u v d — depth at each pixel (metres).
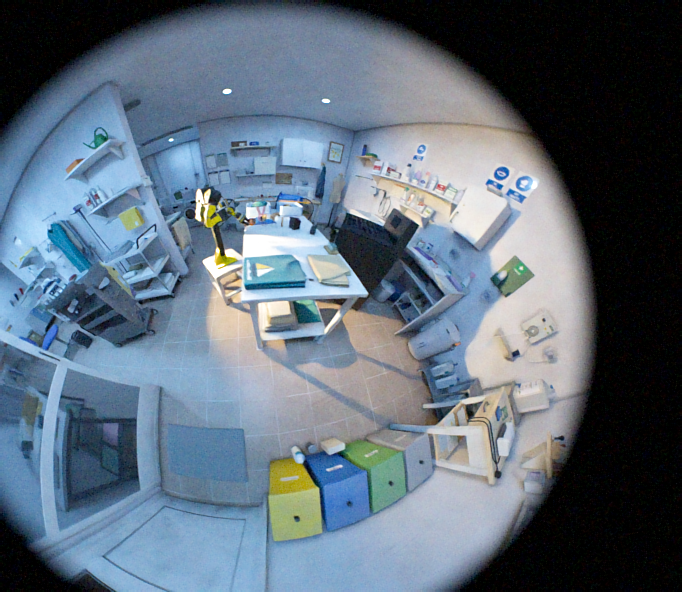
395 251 0.814
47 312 1.353
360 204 1.957
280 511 0.338
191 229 3.293
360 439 0.849
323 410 1.028
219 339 1.408
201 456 0.804
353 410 1.001
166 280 1.582
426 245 1.014
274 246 0.930
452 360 0.826
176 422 0.947
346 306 0.830
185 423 0.952
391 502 0.255
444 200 0.520
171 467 0.704
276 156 1.717
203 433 0.915
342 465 0.554
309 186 2.314
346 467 0.518
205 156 1.526
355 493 0.351
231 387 1.152
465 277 0.615
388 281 1.702
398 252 0.803
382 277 1.064
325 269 0.738
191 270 2.087
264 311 1.247
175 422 0.946
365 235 0.893
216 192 0.692
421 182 0.628
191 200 2.693
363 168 1.433
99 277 0.689
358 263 1.115
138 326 1.221
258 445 0.888
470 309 0.592
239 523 0.398
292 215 1.389
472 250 0.458
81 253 0.847
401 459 0.401
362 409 0.995
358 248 1.004
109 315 0.903
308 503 0.356
